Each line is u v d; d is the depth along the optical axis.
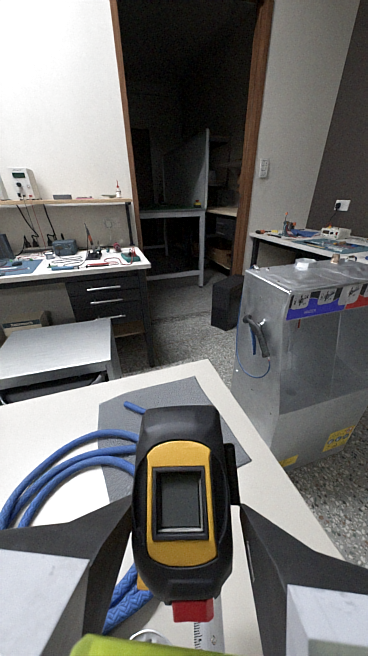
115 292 1.293
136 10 2.439
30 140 1.318
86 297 1.255
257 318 0.787
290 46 1.488
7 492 0.259
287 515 0.236
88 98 1.311
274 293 0.680
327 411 0.852
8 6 1.088
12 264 1.222
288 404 0.817
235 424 0.329
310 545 0.216
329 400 0.816
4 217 1.445
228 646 0.170
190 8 2.424
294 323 0.907
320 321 0.812
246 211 1.909
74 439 0.304
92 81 1.285
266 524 0.095
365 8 1.470
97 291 1.258
